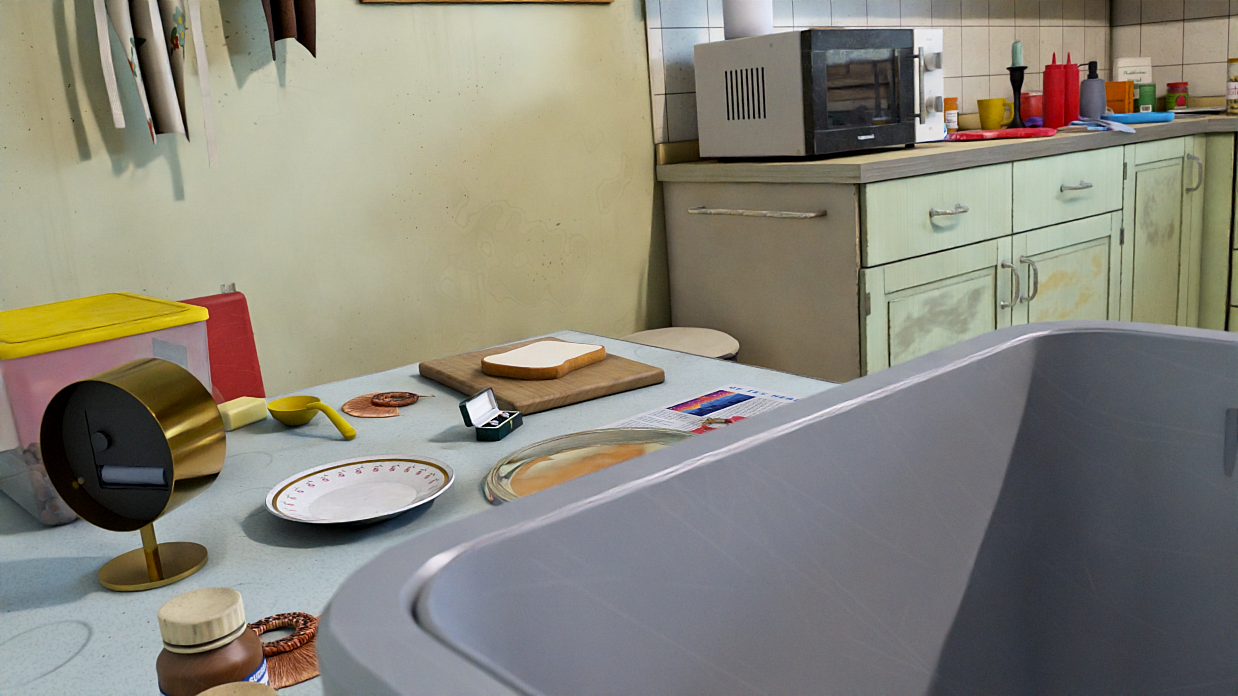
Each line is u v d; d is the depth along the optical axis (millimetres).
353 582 194
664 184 2483
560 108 2284
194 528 780
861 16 2851
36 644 609
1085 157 2545
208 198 1843
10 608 661
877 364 2127
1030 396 342
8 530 802
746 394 1029
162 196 1793
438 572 196
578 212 2352
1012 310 2423
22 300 1676
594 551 226
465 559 203
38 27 1637
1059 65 2699
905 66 2300
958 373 314
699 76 2375
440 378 1153
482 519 221
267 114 1888
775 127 2224
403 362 2128
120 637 612
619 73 2371
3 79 1616
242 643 478
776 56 2182
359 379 1214
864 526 288
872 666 295
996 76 3290
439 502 799
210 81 1817
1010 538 340
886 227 2087
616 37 2353
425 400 1099
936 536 312
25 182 1656
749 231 2292
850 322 2117
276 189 1917
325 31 1934
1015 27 3324
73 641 610
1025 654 352
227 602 478
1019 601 347
